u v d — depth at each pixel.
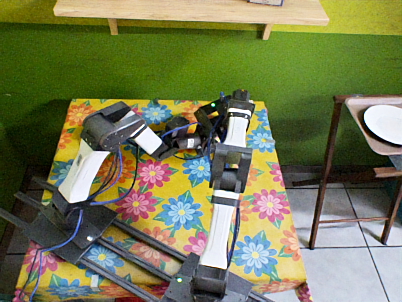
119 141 0.830
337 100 1.453
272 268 0.991
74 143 1.248
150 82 1.479
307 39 1.333
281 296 1.647
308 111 1.682
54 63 1.373
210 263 0.806
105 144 0.801
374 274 1.749
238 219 0.873
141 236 1.008
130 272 0.957
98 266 0.942
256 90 1.547
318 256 1.793
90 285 0.926
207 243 0.819
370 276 1.741
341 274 1.738
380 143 1.283
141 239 1.015
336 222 1.762
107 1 1.010
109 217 1.035
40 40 1.282
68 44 1.302
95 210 1.047
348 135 1.858
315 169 2.120
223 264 0.805
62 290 0.952
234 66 1.427
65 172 1.162
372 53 1.404
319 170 2.132
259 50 1.366
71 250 0.961
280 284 0.997
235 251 1.018
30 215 1.838
